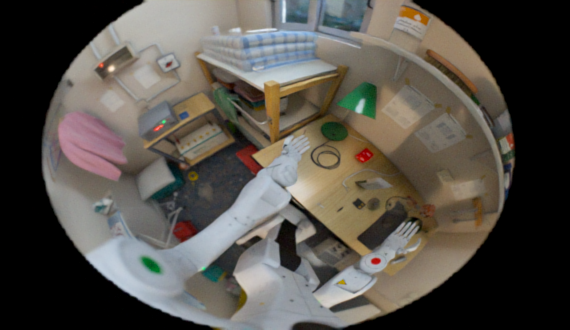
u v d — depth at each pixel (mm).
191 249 190
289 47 358
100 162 376
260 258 234
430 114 283
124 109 593
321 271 889
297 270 259
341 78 481
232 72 432
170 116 701
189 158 1300
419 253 327
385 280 271
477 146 131
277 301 65
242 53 315
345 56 383
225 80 739
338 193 547
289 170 360
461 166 226
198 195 1325
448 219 298
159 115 689
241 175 1439
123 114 615
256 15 371
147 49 335
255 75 408
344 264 765
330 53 417
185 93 908
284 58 403
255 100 676
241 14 396
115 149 582
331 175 586
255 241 774
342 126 685
